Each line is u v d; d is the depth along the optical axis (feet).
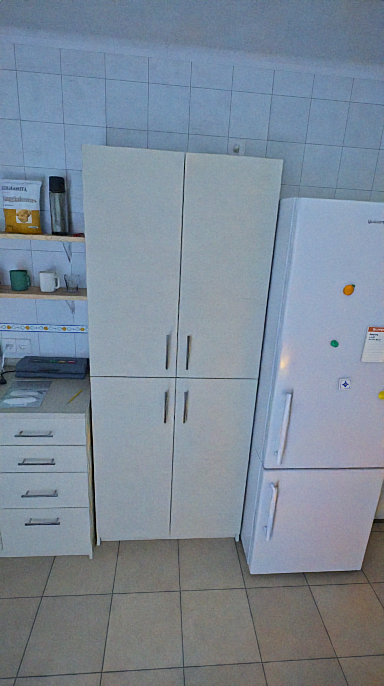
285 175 6.330
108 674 4.860
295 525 5.937
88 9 4.713
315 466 5.598
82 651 5.099
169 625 5.488
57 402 5.687
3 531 6.049
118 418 5.894
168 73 5.713
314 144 6.215
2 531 6.047
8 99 5.643
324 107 6.049
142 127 5.916
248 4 4.406
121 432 5.979
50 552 6.467
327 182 6.425
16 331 6.786
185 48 5.571
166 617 5.596
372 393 5.275
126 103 5.792
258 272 5.338
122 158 4.719
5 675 4.787
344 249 4.578
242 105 5.939
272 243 5.224
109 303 5.296
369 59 5.639
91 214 4.898
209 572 6.354
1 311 6.649
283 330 4.862
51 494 5.777
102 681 4.783
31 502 5.916
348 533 6.091
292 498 5.756
